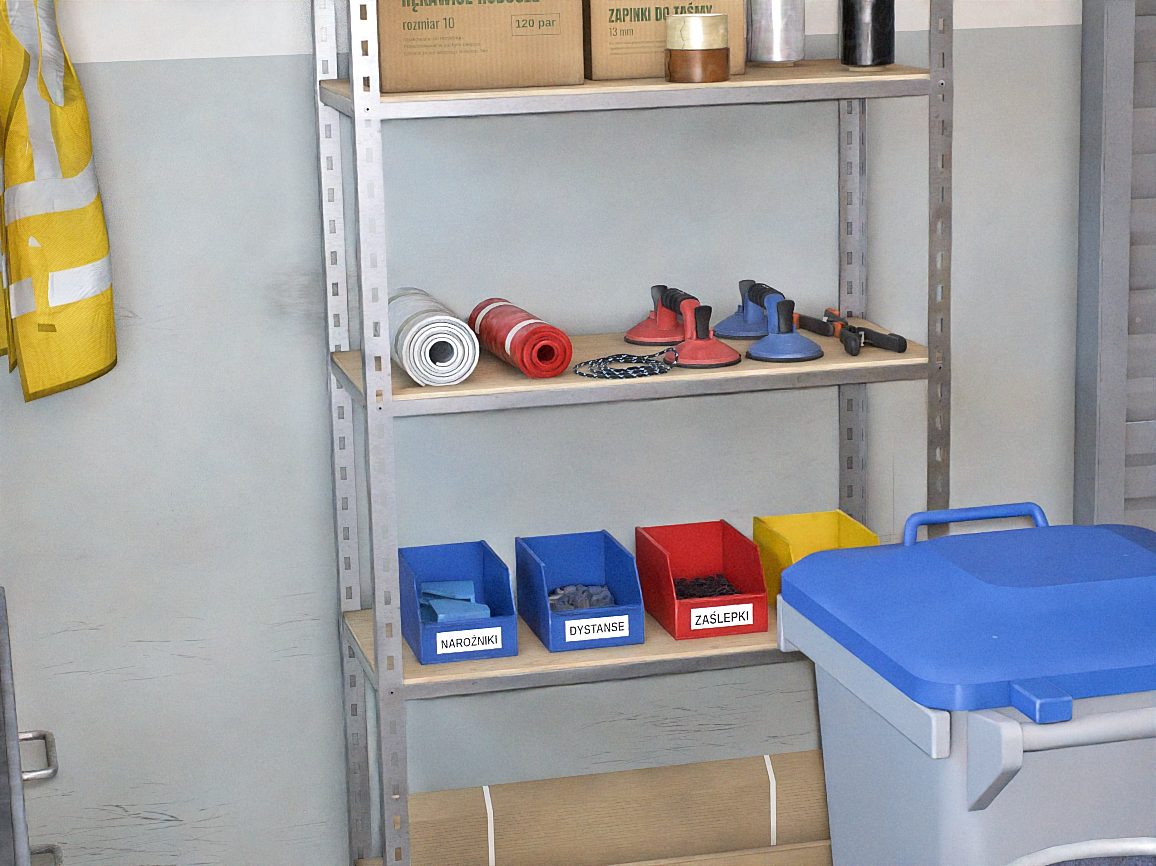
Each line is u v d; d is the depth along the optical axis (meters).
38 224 3.790
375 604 3.687
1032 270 4.270
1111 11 4.120
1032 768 2.599
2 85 3.697
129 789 4.064
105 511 3.964
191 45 3.853
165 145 3.874
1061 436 4.346
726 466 4.205
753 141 4.104
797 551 4.148
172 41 3.845
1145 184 4.239
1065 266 4.284
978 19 4.157
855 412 4.239
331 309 3.984
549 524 4.149
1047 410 4.330
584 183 4.048
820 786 4.192
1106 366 4.246
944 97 3.744
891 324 4.227
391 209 3.980
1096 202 4.198
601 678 3.797
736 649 3.844
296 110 3.912
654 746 4.275
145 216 3.888
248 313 3.957
